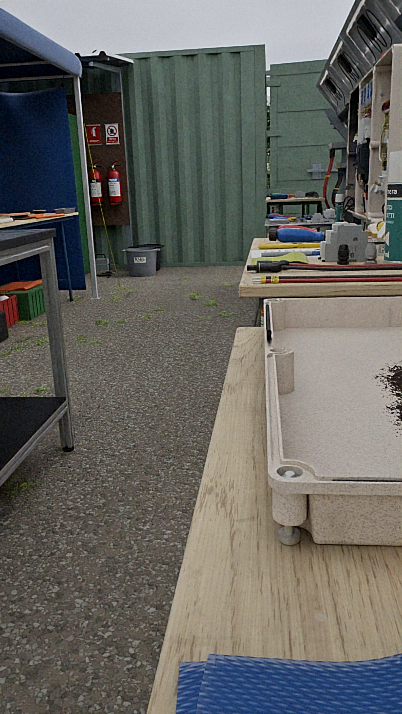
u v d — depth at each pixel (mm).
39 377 3297
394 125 1851
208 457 464
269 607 298
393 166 1055
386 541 340
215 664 256
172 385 3079
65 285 5587
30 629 1410
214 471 440
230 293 5579
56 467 2225
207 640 278
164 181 7221
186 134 7040
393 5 2632
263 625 286
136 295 5654
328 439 477
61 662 1309
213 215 7290
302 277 957
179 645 275
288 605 298
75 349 3842
